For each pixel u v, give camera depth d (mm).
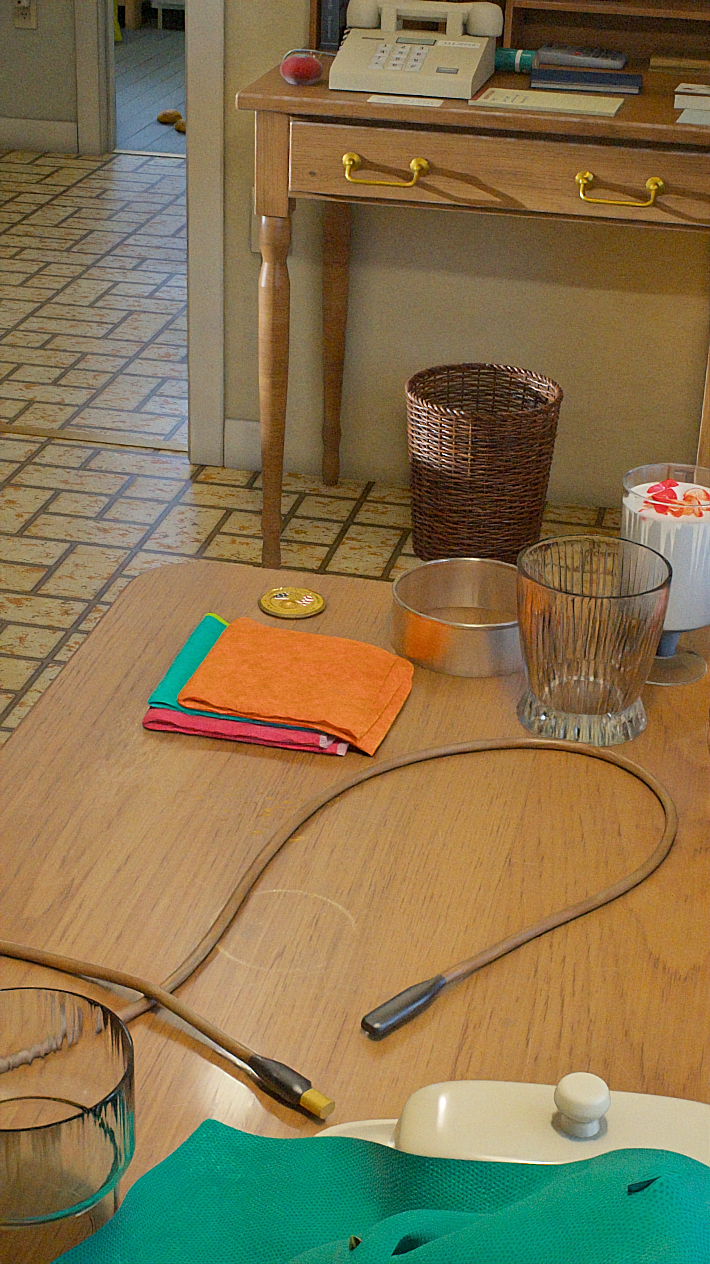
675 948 955
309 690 1139
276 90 2743
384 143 2725
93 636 1237
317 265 3330
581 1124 743
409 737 1134
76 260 4676
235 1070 864
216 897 983
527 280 3262
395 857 1020
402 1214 671
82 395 3835
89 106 5579
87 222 4987
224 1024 892
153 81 6642
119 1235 753
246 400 3464
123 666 1202
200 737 1127
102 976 910
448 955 945
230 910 962
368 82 2735
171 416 3744
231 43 3199
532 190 2709
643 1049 885
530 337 3303
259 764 1102
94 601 3012
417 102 2696
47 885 988
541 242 3230
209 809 1057
